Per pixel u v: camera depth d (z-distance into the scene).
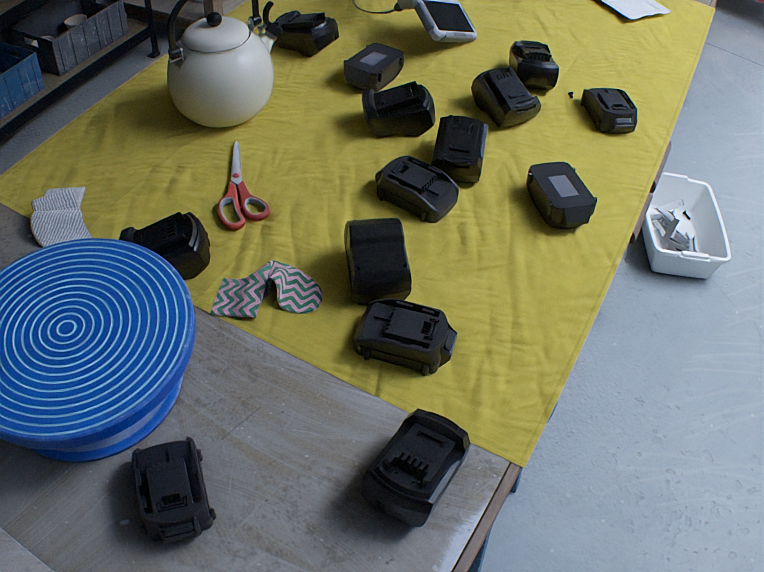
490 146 1.203
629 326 2.115
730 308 2.166
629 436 1.863
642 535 1.671
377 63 1.289
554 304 0.973
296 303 0.966
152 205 1.095
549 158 1.186
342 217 1.081
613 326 2.115
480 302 0.974
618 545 1.656
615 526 1.690
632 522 1.696
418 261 1.023
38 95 2.634
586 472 1.793
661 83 1.366
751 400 1.932
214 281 0.993
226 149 1.188
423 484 0.722
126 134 1.217
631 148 1.213
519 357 0.914
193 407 0.859
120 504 0.771
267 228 1.063
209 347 0.919
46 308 0.825
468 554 0.742
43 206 1.056
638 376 1.993
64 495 0.775
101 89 2.932
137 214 1.082
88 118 1.252
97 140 1.207
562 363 0.908
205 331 0.936
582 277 1.007
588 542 1.664
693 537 1.659
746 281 2.246
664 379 1.986
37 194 1.114
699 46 1.488
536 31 1.482
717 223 2.260
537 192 1.083
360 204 1.100
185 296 0.840
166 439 0.829
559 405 1.930
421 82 1.330
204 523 0.741
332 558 0.738
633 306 2.168
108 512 0.764
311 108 1.268
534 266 1.020
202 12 3.037
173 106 1.273
